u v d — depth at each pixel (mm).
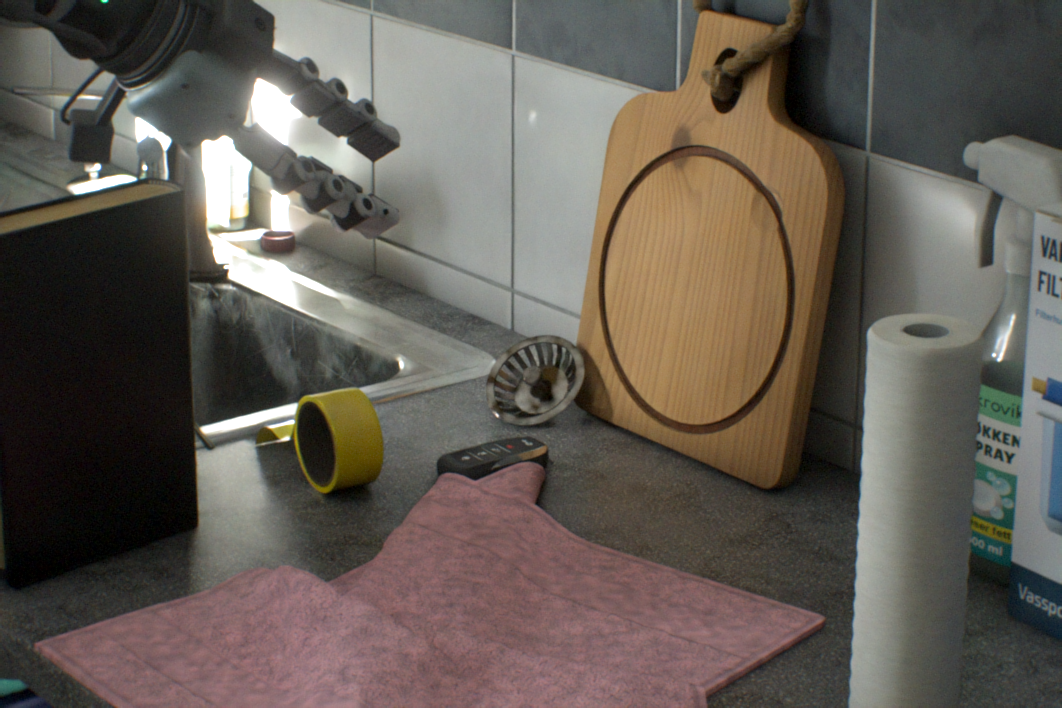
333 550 1734
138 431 1711
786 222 1810
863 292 1833
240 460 1888
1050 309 1562
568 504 1813
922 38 1740
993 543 1678
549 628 1610
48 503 1669
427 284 2261
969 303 1753
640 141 1926
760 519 1789
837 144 1826
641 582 1678
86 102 2697
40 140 2767
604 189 1958
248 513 1793
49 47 2742
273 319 2241
